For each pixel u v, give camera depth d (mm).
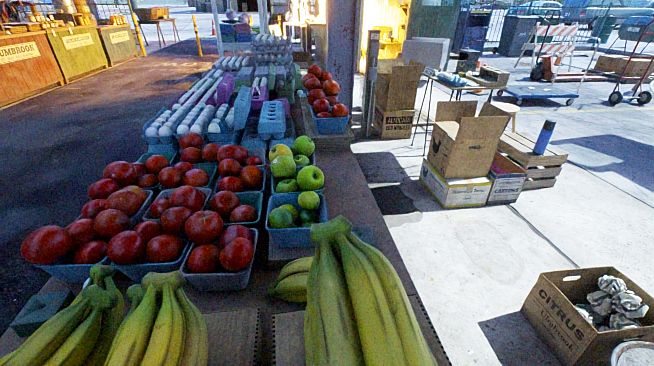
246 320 522
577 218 2095
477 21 8450
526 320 1418
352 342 299
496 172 2399
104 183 795
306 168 796
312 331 351
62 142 3159
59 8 5684
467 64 2598
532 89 4539
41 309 572
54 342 419
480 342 1325
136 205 750
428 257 1765
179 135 1121
